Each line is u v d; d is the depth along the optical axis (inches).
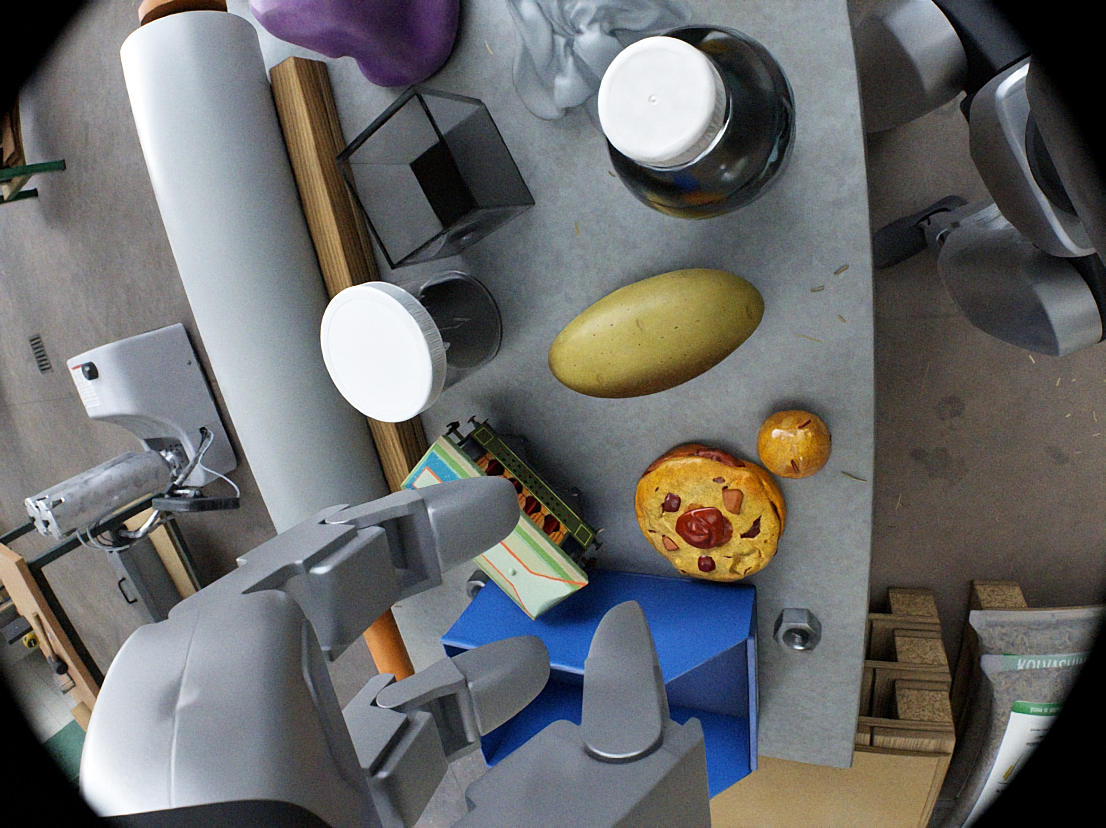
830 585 14.28
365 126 15.33
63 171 81.74
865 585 13.82
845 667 14.97
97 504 66.28
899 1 12.87
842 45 9.86
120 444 106.42
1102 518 36.08
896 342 39.60
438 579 5.76
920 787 32.75
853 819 36.39
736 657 16.35
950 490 41.44
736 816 41.60
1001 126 11.10
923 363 39.22
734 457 13.72
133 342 70.95
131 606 146.40
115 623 164.28
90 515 65.53
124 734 2.36
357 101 15.13
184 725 2.45
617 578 16.88
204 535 102.52
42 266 97.13
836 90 10.24
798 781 37.26
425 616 22.84
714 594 15.26
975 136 12.43
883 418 41.99
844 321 11.79
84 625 192.77
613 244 13.51
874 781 34.27
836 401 12.54
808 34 10.05
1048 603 40.33
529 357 15.81
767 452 12.47
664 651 13.61
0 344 126.65
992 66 11.61
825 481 13.34
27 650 262.28
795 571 14.59
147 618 96.06
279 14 10.13
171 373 75.69
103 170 75.78
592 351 12.43
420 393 12.95
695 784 3.18
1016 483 38.83
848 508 13.31
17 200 85.97
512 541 14.08
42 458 138.77
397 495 5.90
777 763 37.46
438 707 6.33
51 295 99.12
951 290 19.82
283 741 2.51
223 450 82.21
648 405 14.71
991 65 11.62
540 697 19.82
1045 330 14.26
